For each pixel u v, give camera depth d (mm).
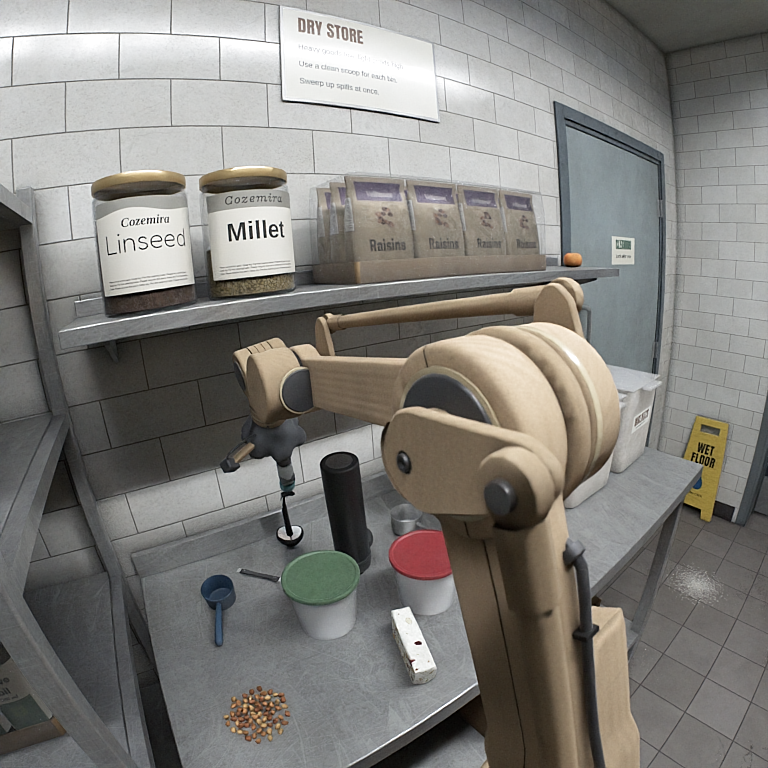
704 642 1285
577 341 208
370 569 822
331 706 515
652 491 974
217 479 868
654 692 1144
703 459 2060
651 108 1672
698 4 1212
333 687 549
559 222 1353
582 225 1442
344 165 890
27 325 607
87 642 553
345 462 728
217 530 869
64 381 662
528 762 196
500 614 203
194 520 852
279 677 566
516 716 204
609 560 761
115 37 569
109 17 551
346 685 552
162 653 595
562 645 118
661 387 2193
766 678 1031
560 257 1387
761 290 1679
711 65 1549
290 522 966
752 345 1773
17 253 574
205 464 848
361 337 1004
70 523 700
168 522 819
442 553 701
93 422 704
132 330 510
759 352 1745
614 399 198
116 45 575
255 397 494
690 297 2030
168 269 545
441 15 937
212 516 875
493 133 1115
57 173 583
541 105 1211
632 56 1520
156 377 761
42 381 638
